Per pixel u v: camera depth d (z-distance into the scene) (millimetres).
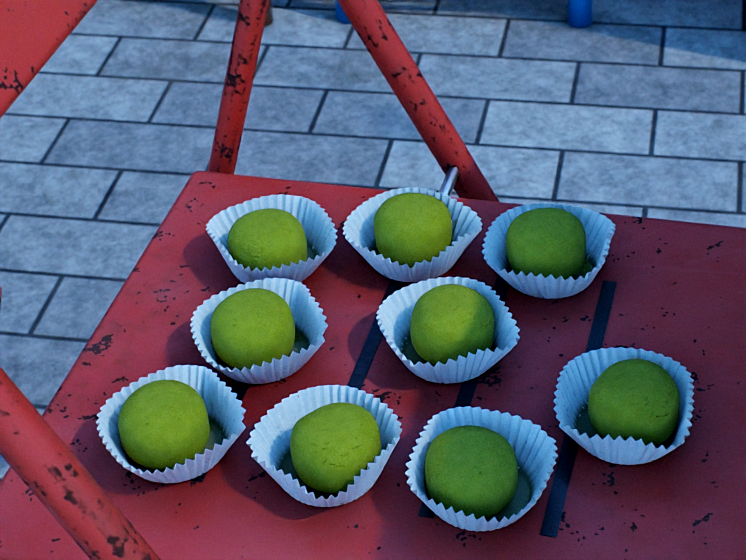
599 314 884
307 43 2047
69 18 717
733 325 871
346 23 2080
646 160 1799
